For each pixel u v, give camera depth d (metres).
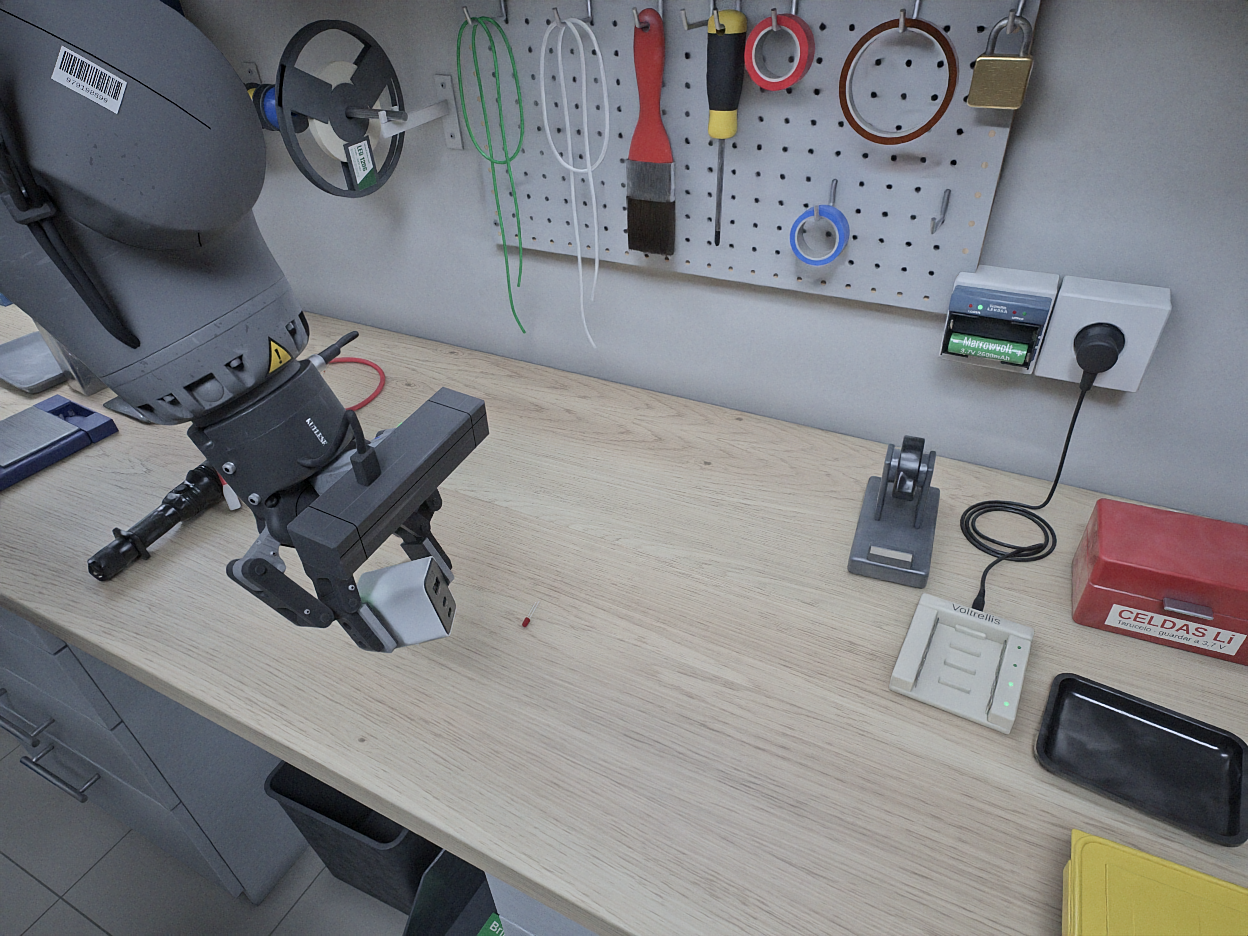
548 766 0.600
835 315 0.847
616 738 0.616
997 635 0.660
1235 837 0.516
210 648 0.714
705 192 0.815
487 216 0.995
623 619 0.713
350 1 0.914
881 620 0.696
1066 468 0.822
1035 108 0.660
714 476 0.872
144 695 1.102
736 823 0.556
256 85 0.932
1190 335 0.700
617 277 0.953
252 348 0.387
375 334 1.196
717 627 0.699
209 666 0.697
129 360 0.368
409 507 0.405
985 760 0.585
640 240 0.831
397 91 0.931
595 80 0.826
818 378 0.900
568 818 0.566
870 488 0.807
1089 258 0.703
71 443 0.972
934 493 0.795
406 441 0.414
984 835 0.541
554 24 0.739
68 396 1.094
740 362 0.938
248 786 1.322
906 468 0.709
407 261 1.106
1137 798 0.554
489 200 0.952
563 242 0.935
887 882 0.520
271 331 0.394
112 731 1.076
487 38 0.834
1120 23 0.605
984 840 0.538
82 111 0.293
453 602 0.522
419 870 1.282
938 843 0.538
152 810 1.268
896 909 0.506
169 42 0.322
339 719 0.645
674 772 0.590
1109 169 0.659
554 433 0.957
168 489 0.909
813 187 0.760
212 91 0.335
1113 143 0.648
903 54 0.663
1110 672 0.640
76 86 0.291
